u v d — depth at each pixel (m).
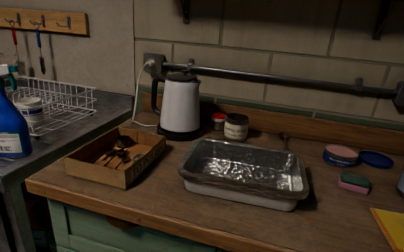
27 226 0.781
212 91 1.113
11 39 1.319
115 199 0.616
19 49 1.327
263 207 0.628
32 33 1.270
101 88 1.265
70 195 0.630
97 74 1.244
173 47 1.098
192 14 1.027
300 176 0.651
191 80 0.931
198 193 0.654
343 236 0.555
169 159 0.814
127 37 1.135
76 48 1.227
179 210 0.597
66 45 1.238
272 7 0.939
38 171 0.700
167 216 0.579
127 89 1.225
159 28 1.084
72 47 1.232
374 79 0.924
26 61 1.340
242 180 0.723
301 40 0.948
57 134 0.937
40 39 1.269
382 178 0.797
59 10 1.184
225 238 0.538
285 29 0.951
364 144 0.988
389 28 0.861
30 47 1.302
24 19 1.232
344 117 0.998
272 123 1.063
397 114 0.941
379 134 0.961
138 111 1.254
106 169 0.645
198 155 0.803
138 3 1.073
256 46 1.000
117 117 1.131
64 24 1.179
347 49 0.916
